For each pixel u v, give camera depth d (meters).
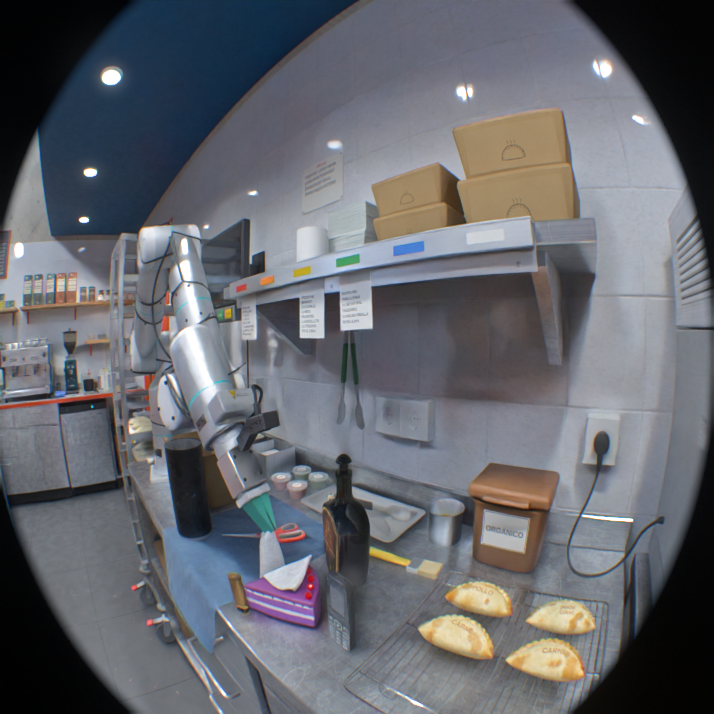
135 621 1.265
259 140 1.372
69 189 1.780
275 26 1.028
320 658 0.410
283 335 1.078
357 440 1.046
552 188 0.428
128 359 3.423
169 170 2.125
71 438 2.405
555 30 0.498
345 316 0.664
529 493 0.538
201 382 0.570
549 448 0.648
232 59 1.182
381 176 0.929
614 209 0.503
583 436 0.590
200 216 1.845
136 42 0.837
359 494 0.976
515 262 0.434
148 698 0.816
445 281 0.818
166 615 1.224
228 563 0.637
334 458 1.095
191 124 1.633
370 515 0.868
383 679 0.366
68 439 2.375
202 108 1.508
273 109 1.296
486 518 0.599
